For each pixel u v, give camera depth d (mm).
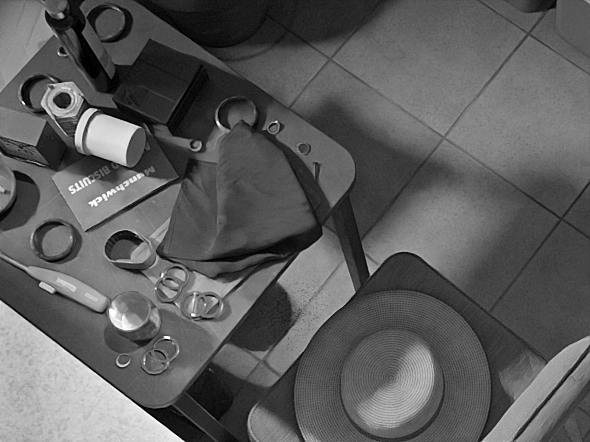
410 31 2659
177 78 1789
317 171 1802
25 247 1769
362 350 1891
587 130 2603
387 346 1891
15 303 1748
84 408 1399
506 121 2607
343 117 2607
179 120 1809
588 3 2432
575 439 2279
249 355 2473
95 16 1864
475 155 2587
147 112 1775
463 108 2614
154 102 1779
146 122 1810
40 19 2145
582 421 2443
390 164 2580
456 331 1994
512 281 2518
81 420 1395
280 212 1767
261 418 1969
